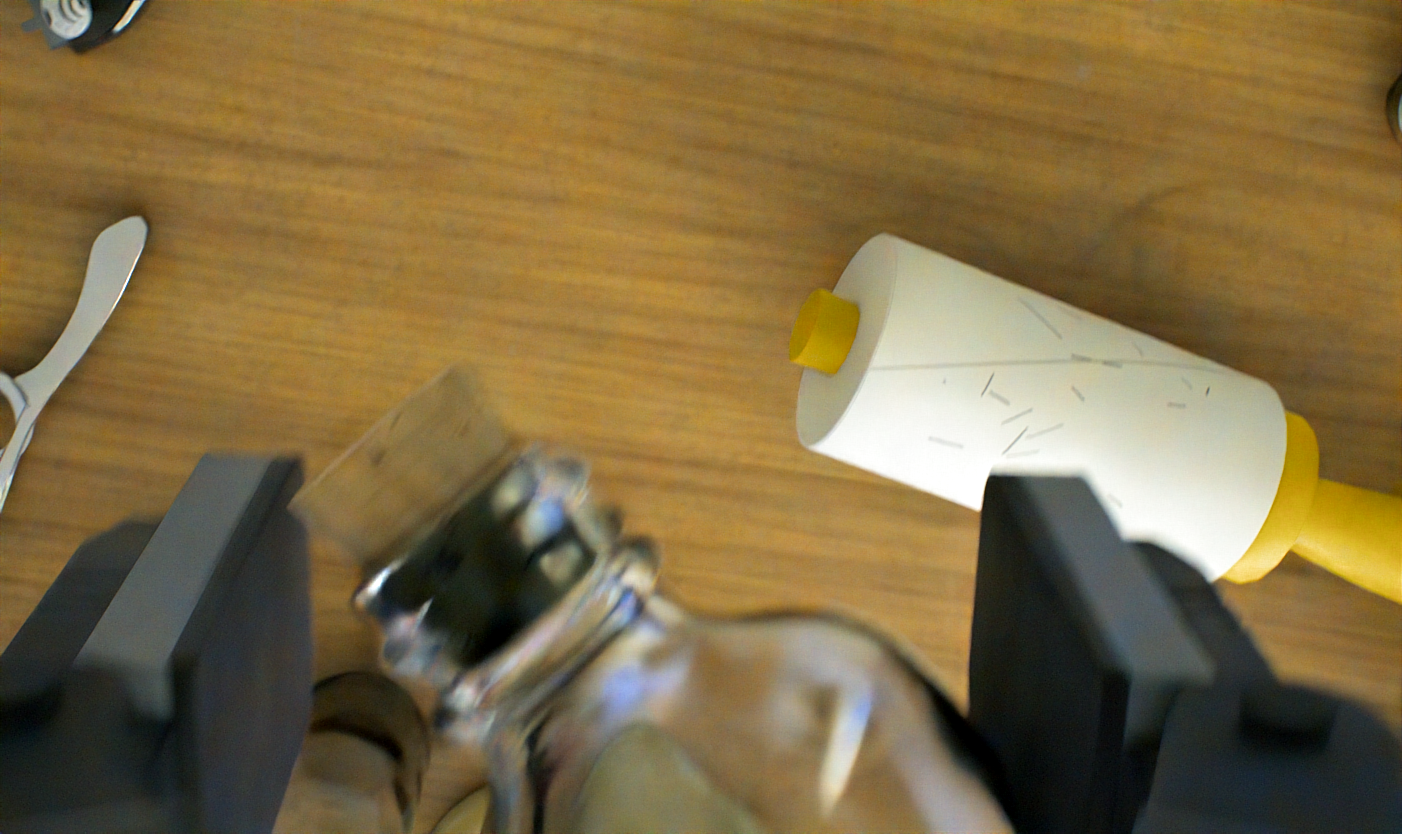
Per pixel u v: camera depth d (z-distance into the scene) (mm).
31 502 475
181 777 107
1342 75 462
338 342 468
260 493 129
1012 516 132
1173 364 434
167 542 120
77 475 474
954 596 488
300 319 467
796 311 470
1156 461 425
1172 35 458
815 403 438
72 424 471
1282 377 478
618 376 473
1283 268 472
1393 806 92
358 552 130
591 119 458
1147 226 468
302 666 140
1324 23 459
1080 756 112
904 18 455
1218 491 429
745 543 483
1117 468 424
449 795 496
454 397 129
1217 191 467
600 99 457
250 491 129
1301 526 439
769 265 468
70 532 477
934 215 466
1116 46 458
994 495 139
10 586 480
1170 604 116
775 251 467
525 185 461
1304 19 458
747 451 478
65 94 453
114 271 457
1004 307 423
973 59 458
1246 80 461
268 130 456
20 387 464
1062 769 116
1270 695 100
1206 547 435
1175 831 80
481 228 463
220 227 461
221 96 454
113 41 446
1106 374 424
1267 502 431
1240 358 477
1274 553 442
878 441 420
